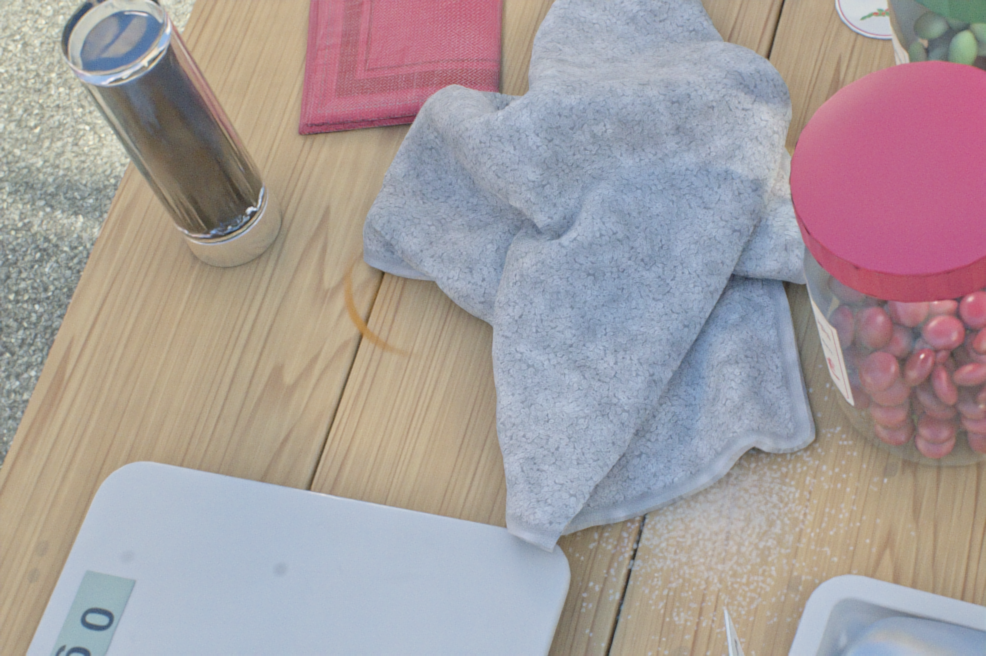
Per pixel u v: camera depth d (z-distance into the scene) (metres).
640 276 0.974
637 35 1.062
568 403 0.950
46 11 2.282
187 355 1.047
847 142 0.839
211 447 1.018
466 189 1.042
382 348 1.023
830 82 1.038
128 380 1.048
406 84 1.088
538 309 0.968
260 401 1.024
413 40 1.103
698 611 0.920
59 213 2.143
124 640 0.957
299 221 1.071
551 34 1.060
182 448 1.021
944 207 0.815
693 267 0.973
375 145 1.084
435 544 0.944
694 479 0.944
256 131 1.106
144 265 1.080
